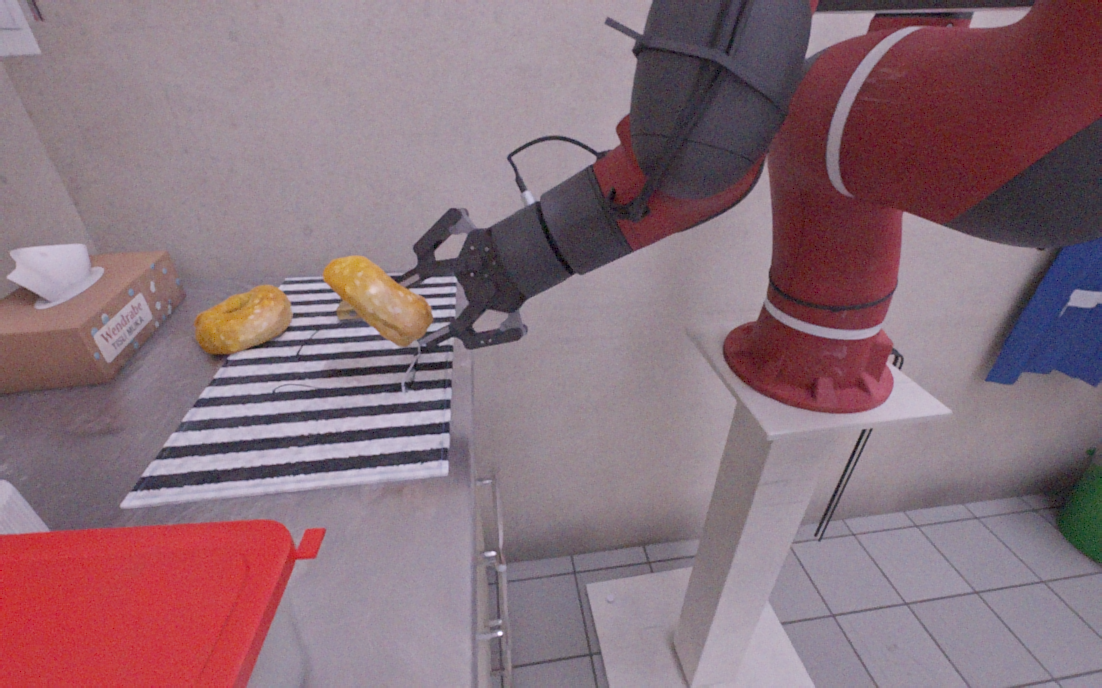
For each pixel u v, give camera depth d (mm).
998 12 762
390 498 409
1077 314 1046
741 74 238
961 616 1201
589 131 760
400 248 810
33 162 645
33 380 513
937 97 342
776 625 1159
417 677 297
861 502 1403
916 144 356
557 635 1146
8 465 432
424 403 506
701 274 926
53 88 631
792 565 1308
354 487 419
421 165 748
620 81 730
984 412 1275
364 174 742
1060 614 1209
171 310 663
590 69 715
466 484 423
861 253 524
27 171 635
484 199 790
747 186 366
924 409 591
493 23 668
